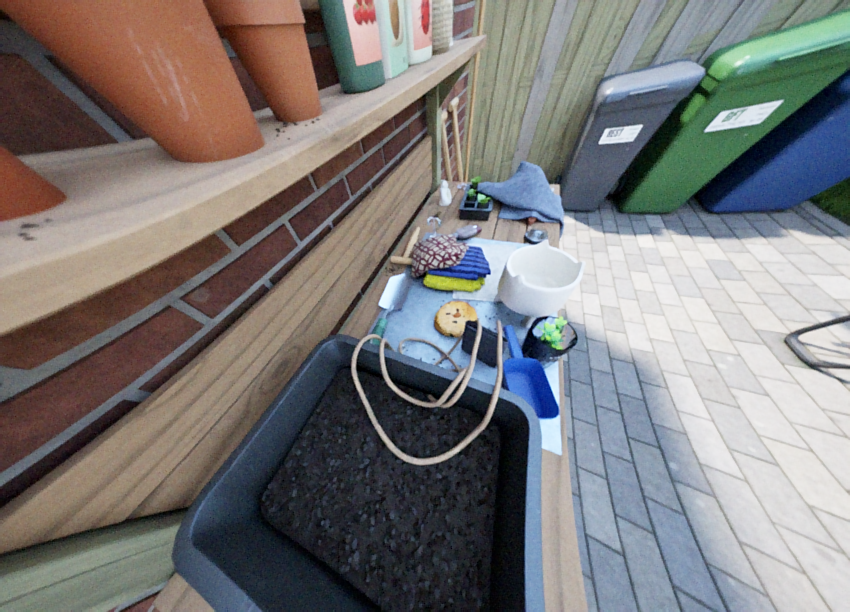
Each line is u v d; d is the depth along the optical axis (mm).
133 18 148
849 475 1033
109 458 274
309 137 228
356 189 603
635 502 977
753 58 1511
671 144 1809
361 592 287
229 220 167
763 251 1751
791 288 1547
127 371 291
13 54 219
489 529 286
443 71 476
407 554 280
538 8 1893
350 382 422
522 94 2205
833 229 1813
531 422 293
